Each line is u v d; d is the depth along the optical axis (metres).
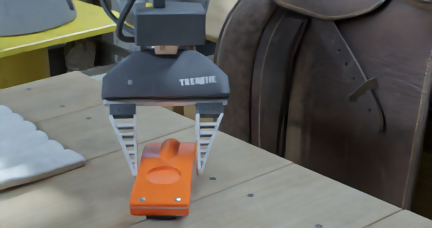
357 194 0.940
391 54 1.060
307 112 1.157
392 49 1.061
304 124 1.165
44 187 0.973
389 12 1.098
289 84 1.181
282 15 1.208
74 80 1.306
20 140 1.064
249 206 0.920
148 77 0.945
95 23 1.558
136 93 0.941
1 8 1.482
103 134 1.111
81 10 1.645
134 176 0.942
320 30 1.142
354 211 0.905
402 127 1.047
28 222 0.898
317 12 1.158
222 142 1.079
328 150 1.140
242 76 1.231
